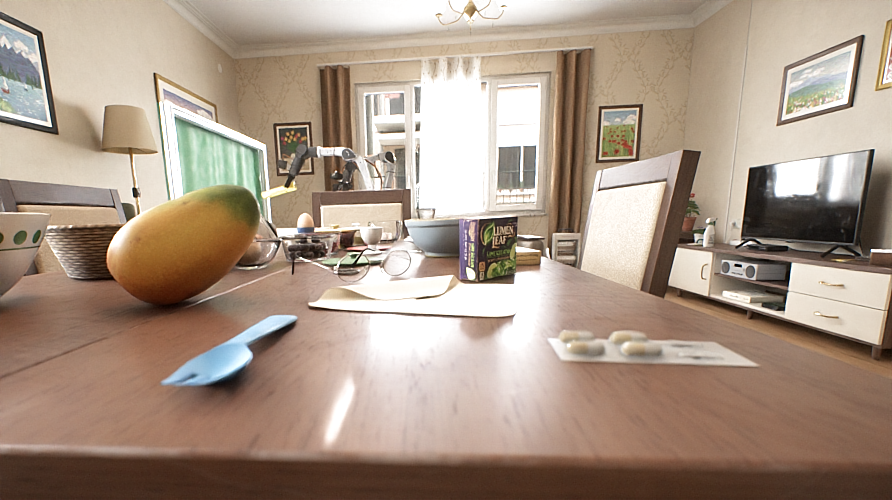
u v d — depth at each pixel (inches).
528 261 25.23
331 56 193.71
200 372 8.13
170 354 10.13
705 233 146.29
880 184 106.72
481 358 9.17
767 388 7.22
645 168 36.64
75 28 107.88
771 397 6.88
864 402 6.61
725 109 161.24
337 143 199.38
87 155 111.19
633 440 5.73
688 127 183.95
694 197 180.47
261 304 15.84
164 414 6.95
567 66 184.31
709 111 170.29
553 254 189.26
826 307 100.31
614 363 8.62
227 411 6.99
